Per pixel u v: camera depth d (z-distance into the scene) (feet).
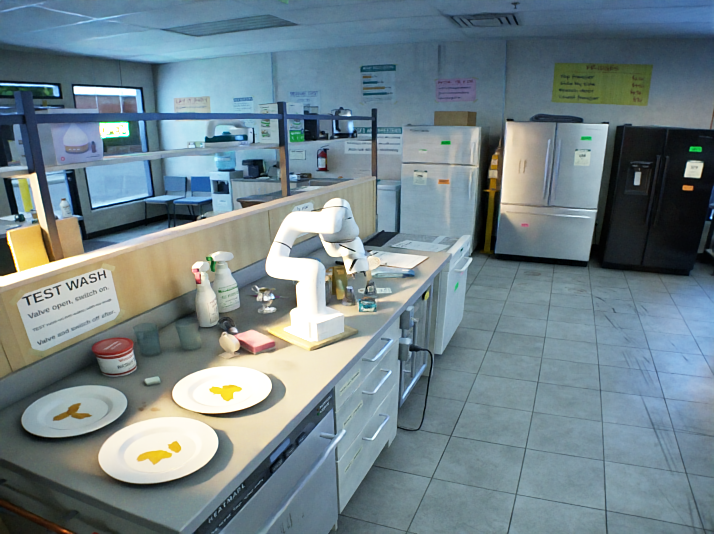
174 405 3.646
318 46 18.122
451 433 7.251
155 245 4.956
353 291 5.750
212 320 5.130
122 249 4.533
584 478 6.083
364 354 5.034
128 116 4.627
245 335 4.728
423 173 16.547
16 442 3.086
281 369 4.250
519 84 16.625
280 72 19.594
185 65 21.005
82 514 2.892
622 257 15.120
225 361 4.387
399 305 5.762
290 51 19.088
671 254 14.513
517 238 16.095
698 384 8.321
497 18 13.852
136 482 2.695
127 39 15.092
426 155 16.272
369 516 5.554
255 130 21.034
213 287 5.432
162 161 23.469
